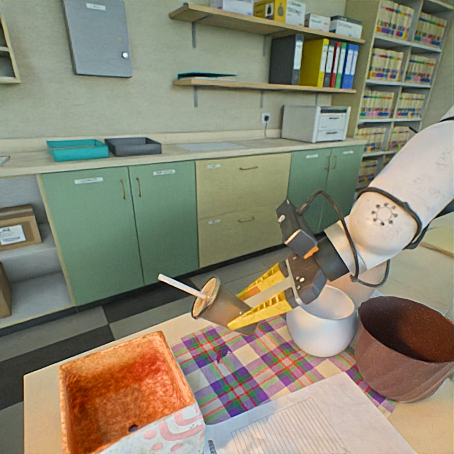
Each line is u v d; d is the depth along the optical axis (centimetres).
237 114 231.7
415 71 287.9
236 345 60.3
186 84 188.3
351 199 282.3
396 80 276.9
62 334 161.8
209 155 178.7
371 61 250.5
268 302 41.1
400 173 31.7
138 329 166.9
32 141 164.6
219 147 198.7
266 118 244.3
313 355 57.0
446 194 30.2
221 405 48.4
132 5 168.1
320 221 268.0
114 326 168.5
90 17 152.5
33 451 41.5
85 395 46.0
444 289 80.8
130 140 188.1
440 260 95.8
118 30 161.1
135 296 194.4
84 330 165.0
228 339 61.8
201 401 48.9
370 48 240.0
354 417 47.0
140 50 178.7
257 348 59.7
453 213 137.8
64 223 148.6
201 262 208.2
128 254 174.6
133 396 48.3
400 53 265.0
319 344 53.4
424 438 44.6
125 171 155.7
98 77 172.0
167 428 35.6
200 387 51.3
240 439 43.6
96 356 43.8
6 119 156.3
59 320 171.7
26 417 45.8
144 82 186.5
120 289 180.4
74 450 38.5
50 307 165.8
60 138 171.4
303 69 236.8
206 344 60.3
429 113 318.6
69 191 144.4
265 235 234.4
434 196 30.3
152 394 48.7
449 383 53.5
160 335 47.4
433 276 86.8
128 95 184.2
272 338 61.9
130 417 45.1
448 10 283.4
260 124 247.3
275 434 44.3
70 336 160.6
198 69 202.0
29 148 165.0
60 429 44.3
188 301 191.1
